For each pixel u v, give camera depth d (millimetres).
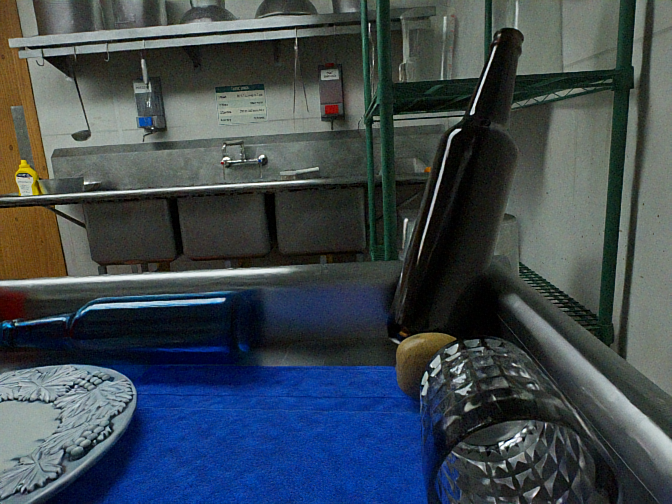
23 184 2088
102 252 2128
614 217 887
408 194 2643
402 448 276
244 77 2531
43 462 255
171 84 2553
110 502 246
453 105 1502
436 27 2441
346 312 439
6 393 346
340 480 252
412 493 240
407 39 2110
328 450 278
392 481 249
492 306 362
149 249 2117
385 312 438
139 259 2137
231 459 275
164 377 382
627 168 903
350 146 2541
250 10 2454
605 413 203
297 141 2549
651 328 852
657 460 170
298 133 2583
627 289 923
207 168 2595
